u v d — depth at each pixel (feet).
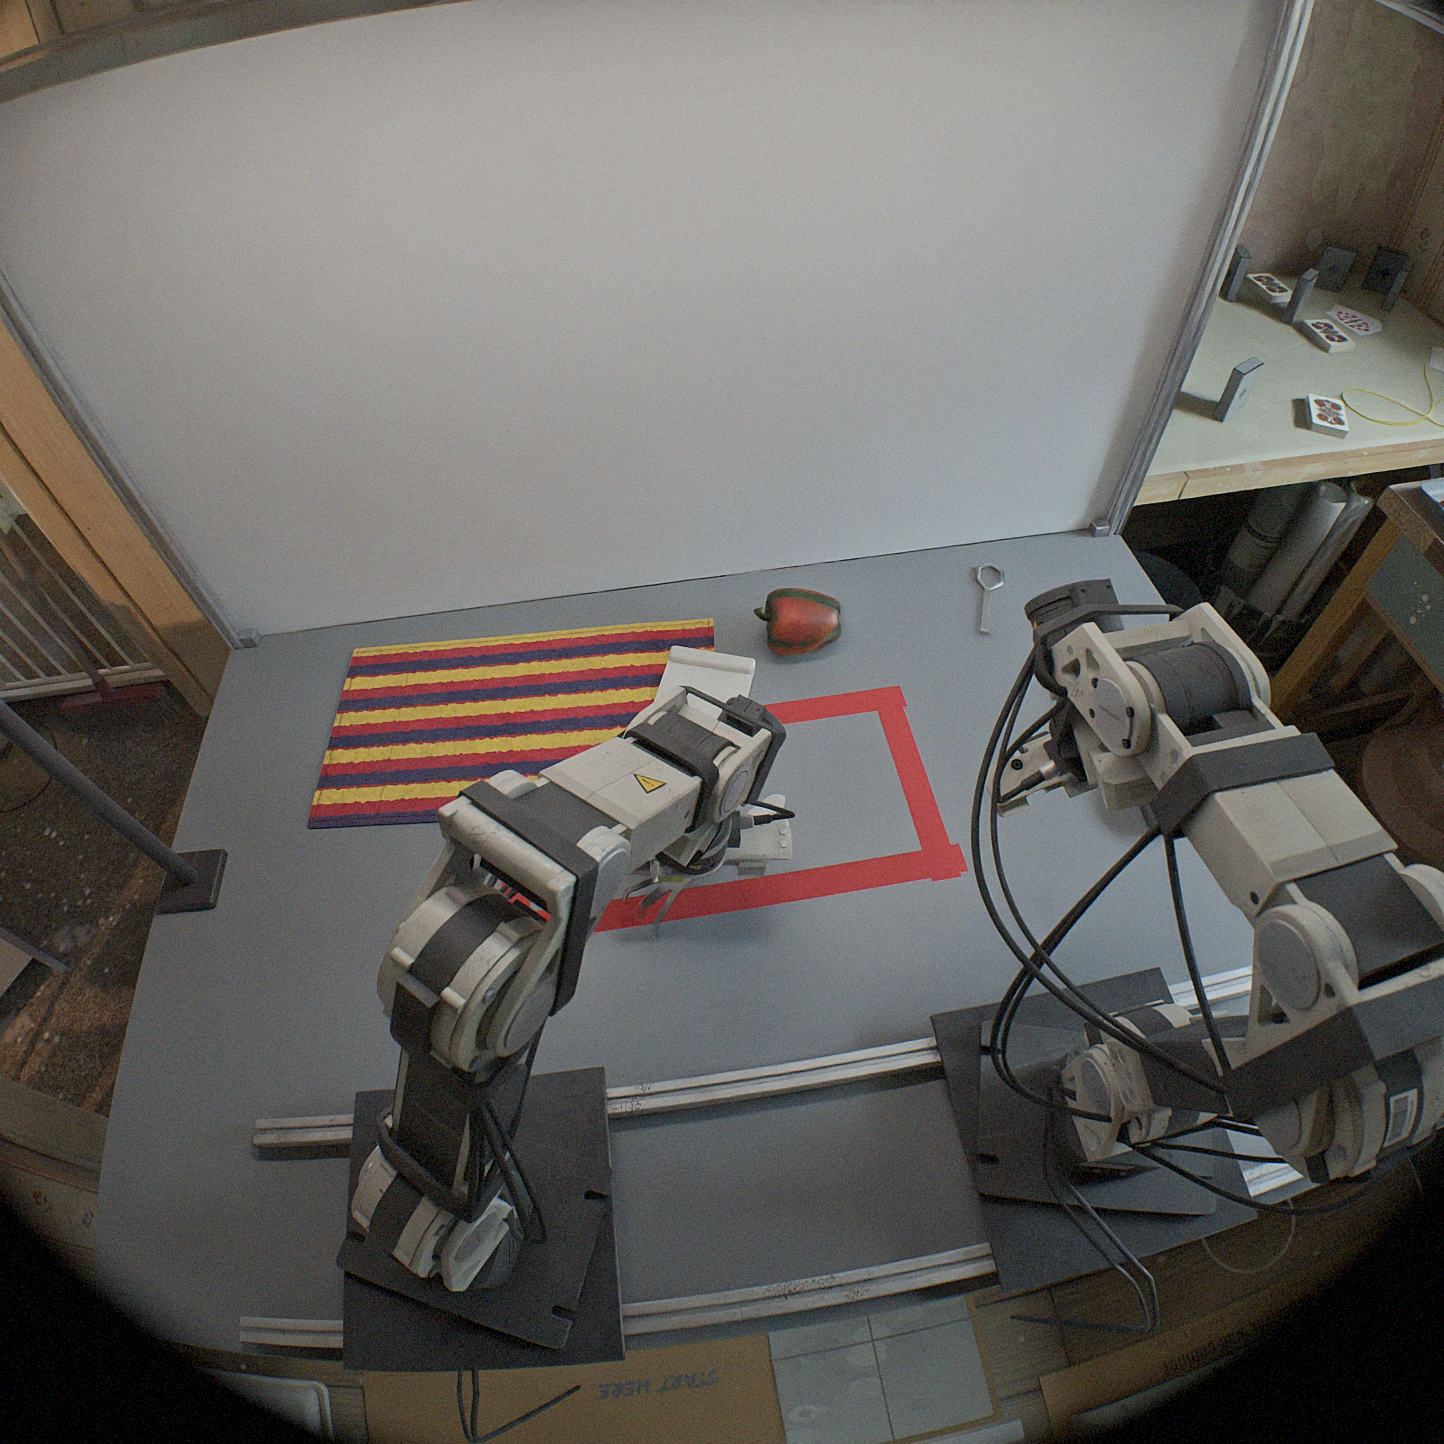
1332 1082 0.955
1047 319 2.653
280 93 1.866
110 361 2.303
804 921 2.386
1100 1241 1.709
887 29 1.951
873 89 2.060
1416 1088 0.916
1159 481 3.673
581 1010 2.242
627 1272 1.800
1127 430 3.061
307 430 2.594
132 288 2.155
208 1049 2.174
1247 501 6.561
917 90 2.073
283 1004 2.266
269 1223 1.867
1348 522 4.905
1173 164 2.290
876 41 1.971
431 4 1.189
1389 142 4.460
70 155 1.863
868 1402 3.276
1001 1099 1.927
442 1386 3.366
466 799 1.331
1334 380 4.186
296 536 2.911
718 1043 2.167
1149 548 6.977
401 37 1.823
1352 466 3.808
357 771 2.799
